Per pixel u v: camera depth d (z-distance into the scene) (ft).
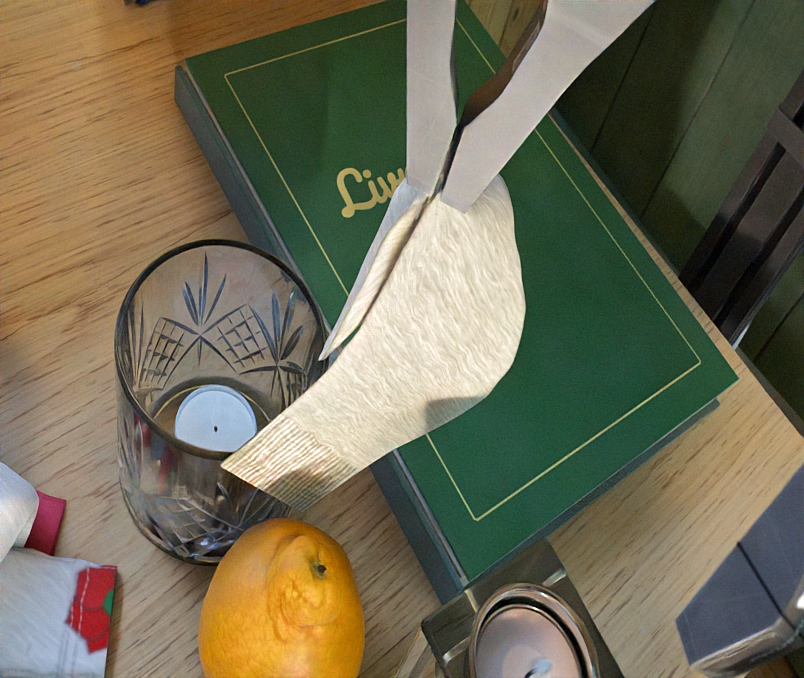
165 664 1.234
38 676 1.173
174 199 1.638
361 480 1.451
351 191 1.649
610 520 1.535
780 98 3.609
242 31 1.908
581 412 1.531
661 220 4.295
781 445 1.718
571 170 1.833
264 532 1.149
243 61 1.746
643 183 4.323
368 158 1.702
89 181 1.609
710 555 1.552
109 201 1.599
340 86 1.781
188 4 1.907
